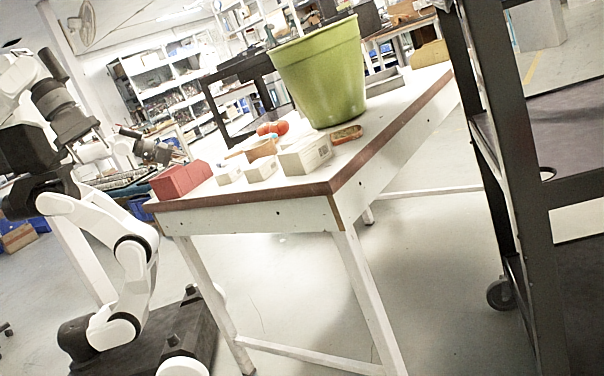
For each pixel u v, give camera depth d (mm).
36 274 4148
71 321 1800
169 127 4794
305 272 2146
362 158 992
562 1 7028
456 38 1143
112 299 2452
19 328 2985
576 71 3359
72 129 1048
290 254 2393
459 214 2081
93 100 4186
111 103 8094
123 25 6817
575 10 5955
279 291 2077
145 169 3731
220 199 1138
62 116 1045
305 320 1786
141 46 8663
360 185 1000
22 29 4458
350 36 1232
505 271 1285
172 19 8259
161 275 2863
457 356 1308
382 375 1147
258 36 11156
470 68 1164
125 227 1602
